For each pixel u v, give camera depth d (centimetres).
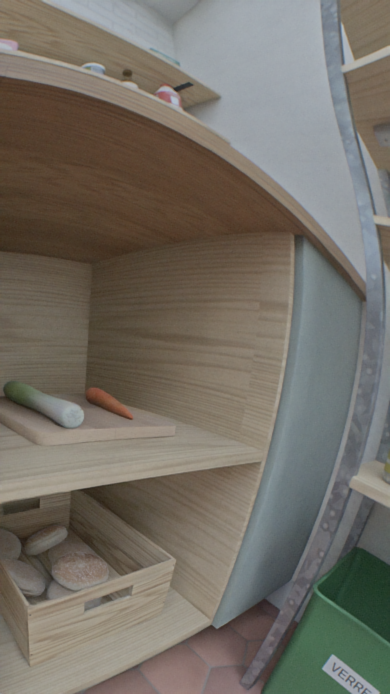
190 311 53.3
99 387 84.4
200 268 47.8
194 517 65.7
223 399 53.1
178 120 13.5
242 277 41.6
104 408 57.0
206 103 37.4
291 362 40.9
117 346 74.1
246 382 48.1
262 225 32.0
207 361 53.7
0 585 60.1
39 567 79.5
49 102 11.5
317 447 55.5
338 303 40.3
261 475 51.2
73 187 31.3
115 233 49.4
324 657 46.0
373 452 55.8
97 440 43.7
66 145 20.0
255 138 37.9
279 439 46.6
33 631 50.9
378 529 57.8
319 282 35.4
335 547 69.1
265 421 47.0
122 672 68.2
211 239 43.1
